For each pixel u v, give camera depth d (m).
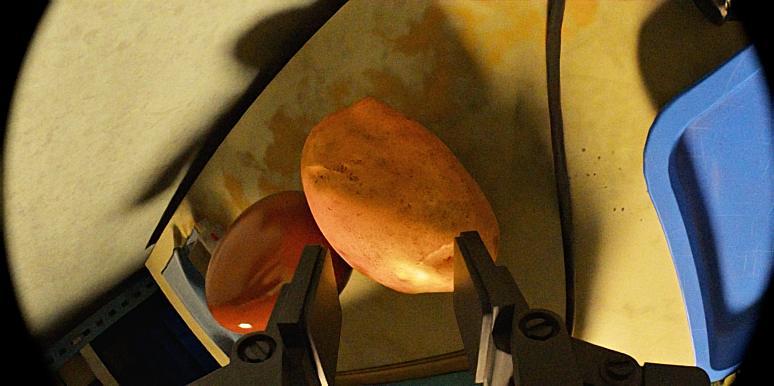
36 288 0.205
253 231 0.176
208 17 0.144
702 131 0.130
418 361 0.276
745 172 0.122
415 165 0.153
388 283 0.168
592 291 0.195
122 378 1.943
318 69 0.214
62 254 0.218
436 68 0.185
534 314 0.071
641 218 0.166
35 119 0.089
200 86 0.204
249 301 0.156
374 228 0.149
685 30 0.117
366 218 0.149
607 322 0.198
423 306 0.255
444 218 0.151
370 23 0.189
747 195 0.124
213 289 0.156
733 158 0.124
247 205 0.292
